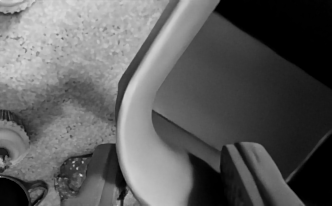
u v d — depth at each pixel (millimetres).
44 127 352
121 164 74
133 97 69
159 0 287
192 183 86
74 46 300
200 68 198
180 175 86
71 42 298
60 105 338
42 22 282
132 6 286
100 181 81
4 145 287
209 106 205
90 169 90
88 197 75
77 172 374
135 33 302
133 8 287
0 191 396
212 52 195
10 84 314
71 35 293
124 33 301
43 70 310
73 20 285
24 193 371
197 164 97
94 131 368
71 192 384
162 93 204
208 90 202
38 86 320
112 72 324
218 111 206
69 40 296
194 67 198
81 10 281
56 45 297
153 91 76
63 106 340
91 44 302
